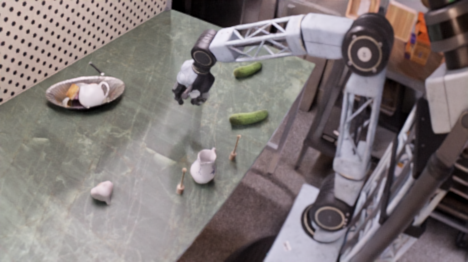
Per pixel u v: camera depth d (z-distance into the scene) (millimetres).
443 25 401
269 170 1978
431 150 577
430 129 631
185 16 2041
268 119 1317
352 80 701
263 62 1643
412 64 1367
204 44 1006
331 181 879
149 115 1369
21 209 1007
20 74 1455
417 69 1330
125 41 1824
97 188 1024
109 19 1763
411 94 1920
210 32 1033
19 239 915
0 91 1403
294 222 934
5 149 1219
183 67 1154
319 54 752
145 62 1668
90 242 915
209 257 1566
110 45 1794
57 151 1217
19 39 1394
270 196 1855
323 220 835
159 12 2075
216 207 1000
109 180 1110
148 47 1774
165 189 1073
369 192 908
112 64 1658
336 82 2229
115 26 1815
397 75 1331
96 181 1107
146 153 1206
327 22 737
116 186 1089
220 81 1534
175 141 1249
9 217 979
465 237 1144
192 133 1279
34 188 1078
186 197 1041
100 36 1755
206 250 1603
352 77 701
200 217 974
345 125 799
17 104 1426
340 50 708
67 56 1629
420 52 1339
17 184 1089
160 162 1169
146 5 1955
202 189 1064
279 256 842
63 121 1346
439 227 1371
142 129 1306
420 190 479
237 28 965
